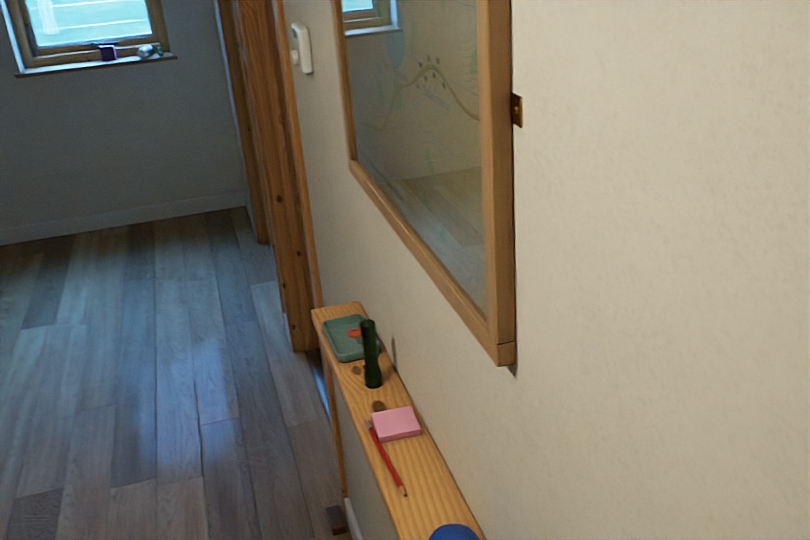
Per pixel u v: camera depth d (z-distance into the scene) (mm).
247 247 4426
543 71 565
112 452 2848
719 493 448
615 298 523
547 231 609
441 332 974
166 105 4685
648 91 442
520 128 623
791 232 354
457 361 928
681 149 422
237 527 2456
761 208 370
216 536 2428
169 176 4852
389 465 1069
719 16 374
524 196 640
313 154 1767
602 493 601
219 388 3163
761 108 358
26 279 4260
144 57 4549
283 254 3174
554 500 703
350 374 1291
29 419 3072
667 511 510
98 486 2683
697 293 432
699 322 435
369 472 1845
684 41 403
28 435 2978
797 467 380
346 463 2285
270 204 3086
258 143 3168
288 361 3307
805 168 339
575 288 580
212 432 2904
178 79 4646
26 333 3708
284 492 2583
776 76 345
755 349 393
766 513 410
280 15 1803
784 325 370
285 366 3273
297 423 2914
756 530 421
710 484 455
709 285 420
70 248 4608
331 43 1318
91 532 2488
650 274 475
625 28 453
